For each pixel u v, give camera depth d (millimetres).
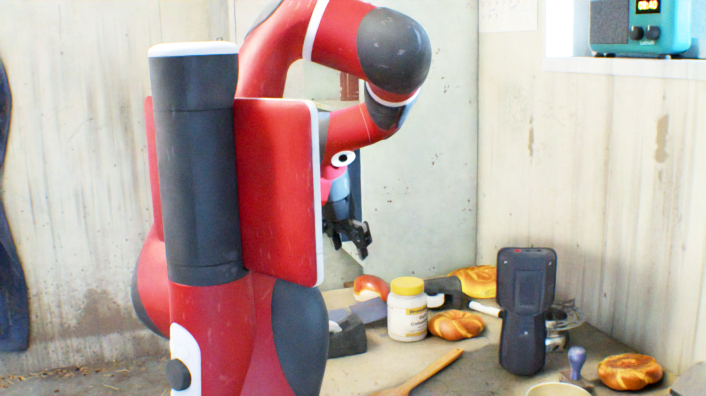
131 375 2755
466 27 1698
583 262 1377
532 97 1506
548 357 1224
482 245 1806
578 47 1456
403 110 1074
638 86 1169
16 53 2523
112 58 2644
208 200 585
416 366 1211
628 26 1222
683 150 1079
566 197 1416
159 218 713
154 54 565
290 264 580
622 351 1231
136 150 2747
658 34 1143
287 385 636
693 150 1057
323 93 2213
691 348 1094
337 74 2215
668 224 1128
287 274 586
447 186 1772
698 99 1035
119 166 2738
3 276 2622
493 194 1723
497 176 1695
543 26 1428
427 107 1709
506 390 1111
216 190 587
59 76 2592
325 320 685
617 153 1243
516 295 1127
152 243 795
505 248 1147
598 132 1292
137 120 2725
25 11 2502
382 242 1745
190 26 2715
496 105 1665
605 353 1227
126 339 2891
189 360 613
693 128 1052
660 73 1105
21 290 2660
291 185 559
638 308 1221
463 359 1232
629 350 1234
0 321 2632
